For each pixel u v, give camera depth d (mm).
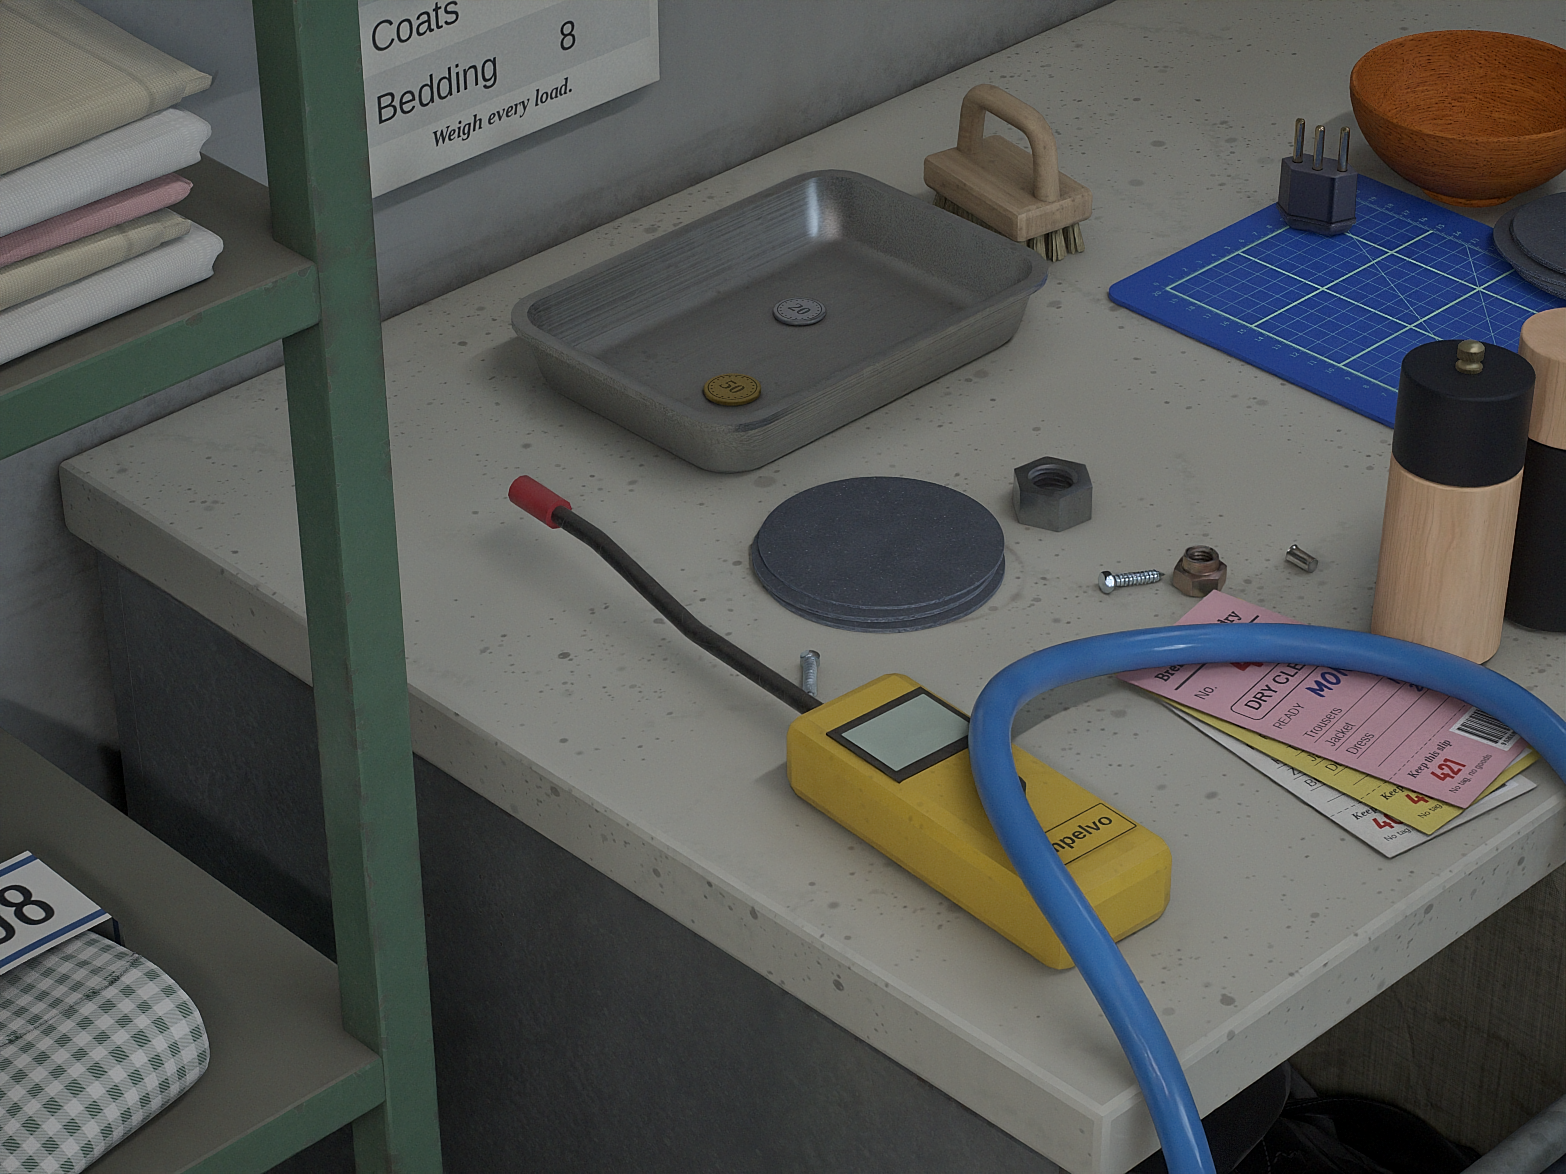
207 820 1657
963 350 1678
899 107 1912
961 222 1731
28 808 1502
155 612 1618
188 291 1186
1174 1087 1270
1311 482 1607
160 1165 1325
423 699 1482
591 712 1467
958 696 1475
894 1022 1334
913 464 1621
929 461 1623
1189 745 1446
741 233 1747
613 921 1447
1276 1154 1891
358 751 1302
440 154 1709
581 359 1627
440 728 1481
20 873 1415
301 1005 1398
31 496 1633
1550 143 1764
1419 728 1447
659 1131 1482
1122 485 1605
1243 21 1996
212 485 1610
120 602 1644
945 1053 1319
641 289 1712
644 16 1766
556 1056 1517
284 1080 1363
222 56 1614
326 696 1302
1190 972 1331
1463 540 1450
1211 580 1528
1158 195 1829
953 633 1512
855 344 1703
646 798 1420
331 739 1311
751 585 1542
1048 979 1329
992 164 1782
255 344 1196
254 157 1648
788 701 1442
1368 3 2014
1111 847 1336
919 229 1746
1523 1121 1969
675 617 1485
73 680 1692
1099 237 1793
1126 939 1347
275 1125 1347
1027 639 1508
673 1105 1467
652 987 1445
